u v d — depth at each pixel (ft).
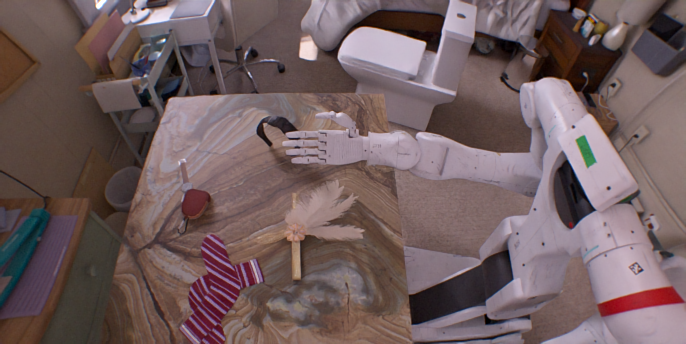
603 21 6.514
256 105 3.955
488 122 7.398
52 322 2.325
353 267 2.945
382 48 6.172
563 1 7.163
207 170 3.418
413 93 6.256
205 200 3.126
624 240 1.232
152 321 2.531
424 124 6.964
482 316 3.962
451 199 6.222
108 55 3.905
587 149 1.325
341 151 2.606
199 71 7.917
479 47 8.804
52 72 3.908
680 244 5.292
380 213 3.251
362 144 2.615
